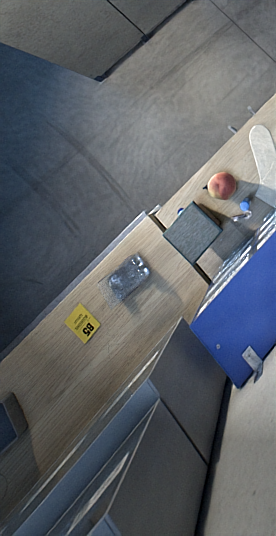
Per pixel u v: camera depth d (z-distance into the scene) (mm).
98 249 1746
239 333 663
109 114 1910
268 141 1014
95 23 1547
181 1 1975
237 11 2063
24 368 915
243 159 1003
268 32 2032
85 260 1734
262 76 1968
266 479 422
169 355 641
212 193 919
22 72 1964
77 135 1881
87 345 925
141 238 987
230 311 671
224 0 2080
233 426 571
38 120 1899
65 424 888
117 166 1843
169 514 446
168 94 1939
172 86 1951
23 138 1876
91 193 1809
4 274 1719
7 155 1854
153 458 479
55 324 937
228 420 599
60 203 1797
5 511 851
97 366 915
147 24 1878
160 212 967
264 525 377
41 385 906
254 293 679
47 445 879
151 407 558
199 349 724
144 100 1930
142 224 996
